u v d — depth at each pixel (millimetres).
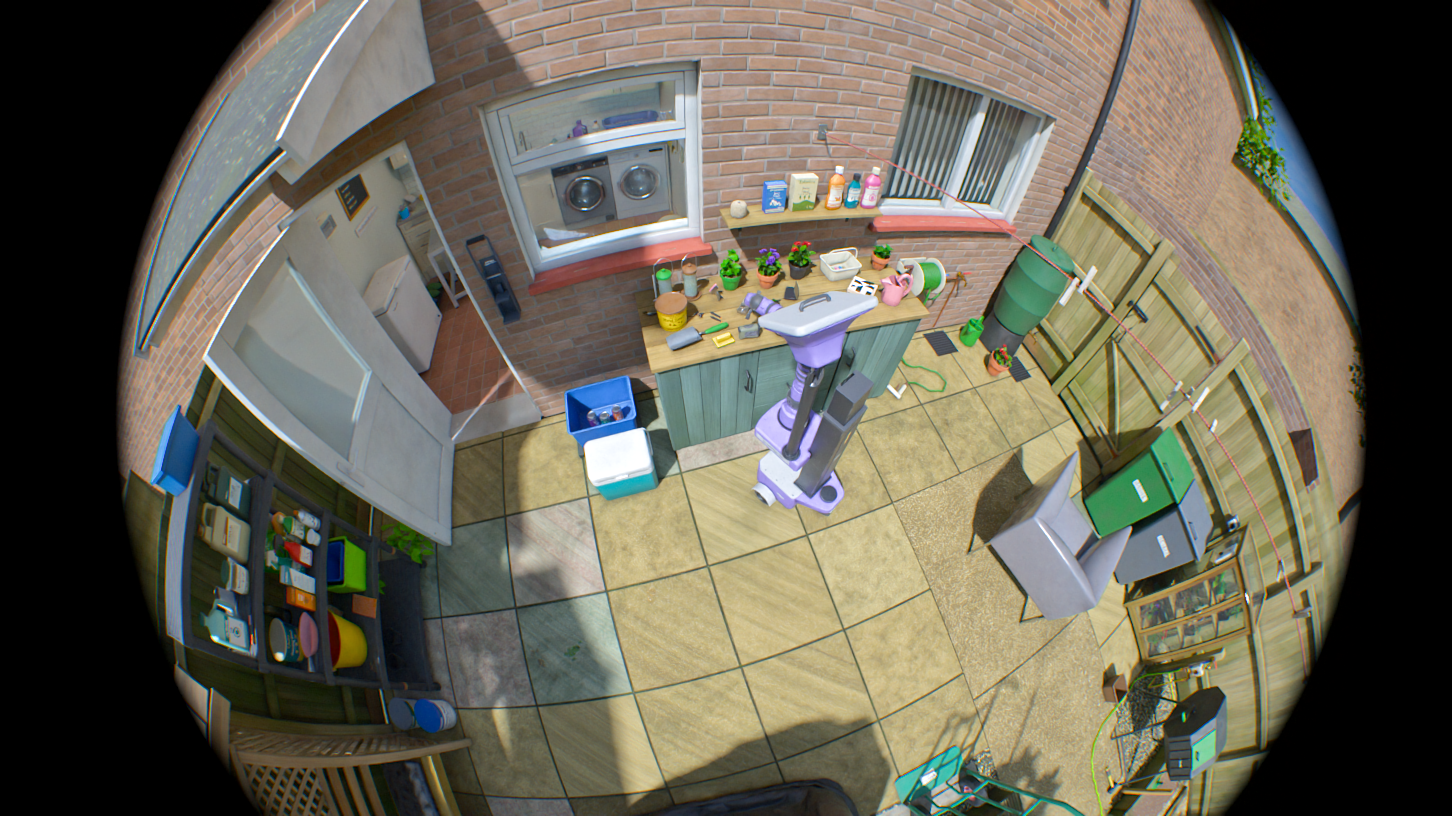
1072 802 1054
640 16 894
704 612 2027
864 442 2641
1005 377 3045
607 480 2114
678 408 2122
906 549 2244
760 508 2372
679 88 1270
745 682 1822
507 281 1669
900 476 2511
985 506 2395
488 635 1816
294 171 269
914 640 1937
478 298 1684
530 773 1379
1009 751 1453
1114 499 2032
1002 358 2958
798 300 2047
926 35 1111
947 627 1967
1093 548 1622
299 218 859
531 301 1845
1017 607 1998
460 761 1309
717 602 2061
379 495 1459
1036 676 1718
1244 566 785
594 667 1807
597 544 2204
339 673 1029
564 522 2254
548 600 1987
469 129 1011
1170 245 1398
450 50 696
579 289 1904
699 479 2458
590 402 2582
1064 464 1823
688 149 1544
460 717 1486
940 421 2757
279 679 610
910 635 1955
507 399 2713
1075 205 2161
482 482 2347
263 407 703
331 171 760
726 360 1916
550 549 2154
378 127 769
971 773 1333
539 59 906
